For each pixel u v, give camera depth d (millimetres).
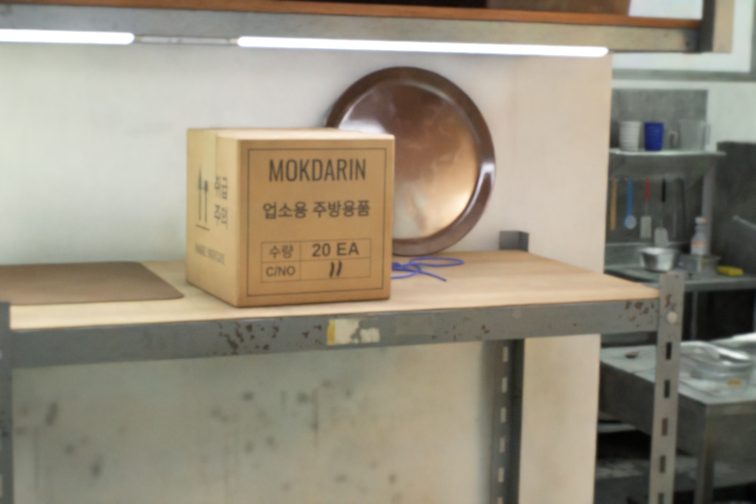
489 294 1694
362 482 2115
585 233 2202
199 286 1679
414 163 2040
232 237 1557
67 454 1937
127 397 1958
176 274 1799
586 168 2186
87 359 1444
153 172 1928
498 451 2168
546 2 1681
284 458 2061
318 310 1556
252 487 2048
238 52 1949
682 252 6709
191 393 1993
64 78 1864
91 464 1952
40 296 1593
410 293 1688
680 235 6718
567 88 2154
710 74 6711
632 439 6584
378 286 1629
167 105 1922
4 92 1837
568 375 2226
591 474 2269
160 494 1996
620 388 4397
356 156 1594
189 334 1482
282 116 1987
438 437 2153
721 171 6599
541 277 1844
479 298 1663
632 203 6591
